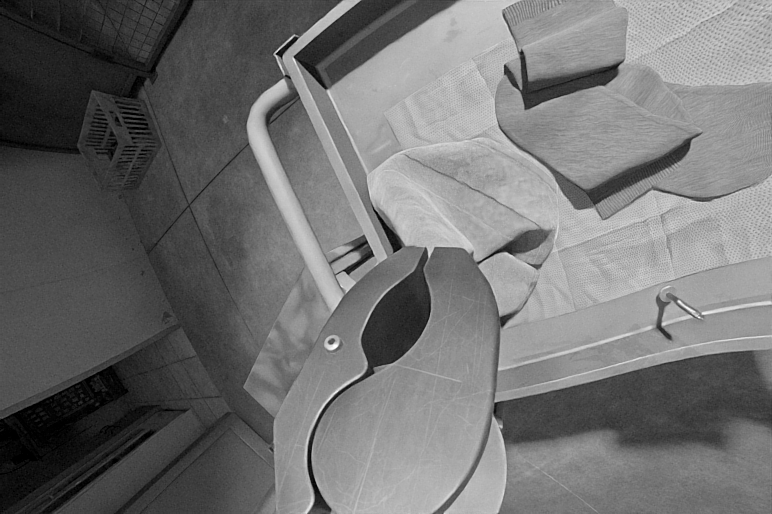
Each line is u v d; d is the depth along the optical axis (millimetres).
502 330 290
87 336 1443
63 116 1344
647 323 232
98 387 3251
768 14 157
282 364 502
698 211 192
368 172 293
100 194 1728
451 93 240
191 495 1496
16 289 1277
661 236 208
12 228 1334
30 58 1088
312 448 72
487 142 238
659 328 225
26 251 1343
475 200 257
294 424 78
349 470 66
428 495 58
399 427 72
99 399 3310
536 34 198
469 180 252
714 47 165
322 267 301
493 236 248
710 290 204
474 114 239
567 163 214
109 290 1627
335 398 85
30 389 1216
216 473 1673
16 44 1043
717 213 188
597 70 178
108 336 1540
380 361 118
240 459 1840
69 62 1140
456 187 258
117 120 1425
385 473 64
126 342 1624
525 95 213
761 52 160
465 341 88
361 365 90
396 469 64
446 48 230
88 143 1503
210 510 1491
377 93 265
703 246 197
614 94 181
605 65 174
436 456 64
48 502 1798
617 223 220
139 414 2862
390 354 128
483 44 218
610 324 246
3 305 1235
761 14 157
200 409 2397
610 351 237
